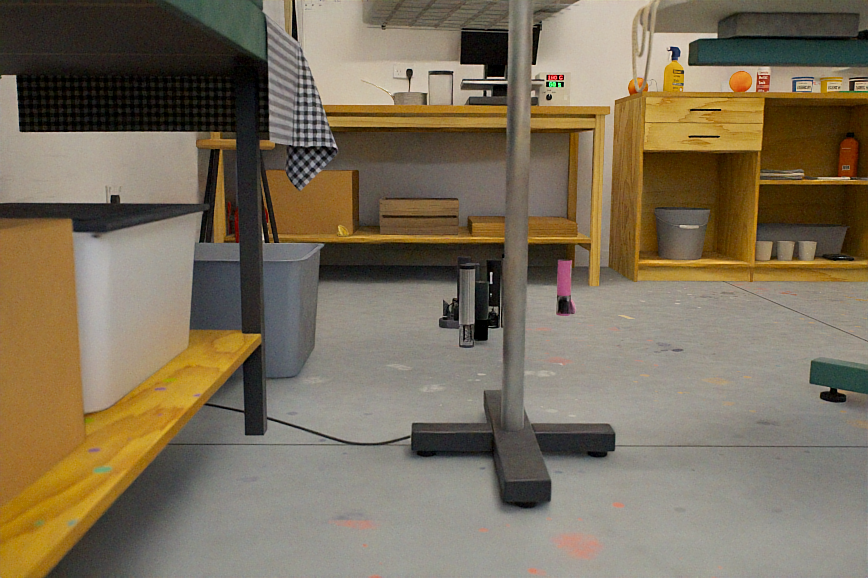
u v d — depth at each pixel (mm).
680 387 2122
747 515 1357
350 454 1626
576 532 1291
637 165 3911
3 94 2044
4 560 738
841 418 1874
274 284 2132
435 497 1422
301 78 1898
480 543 1252
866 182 3918
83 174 2517
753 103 3841
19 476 881
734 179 4193
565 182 4486
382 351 2500
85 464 970
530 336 2726
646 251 4483
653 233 4496
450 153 4459
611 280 4013
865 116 4252
